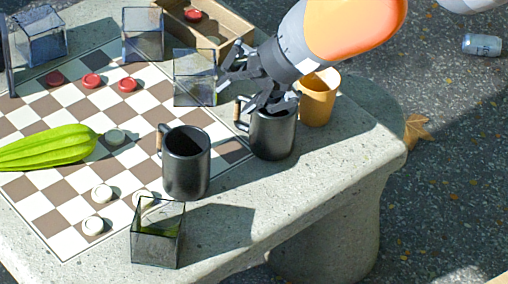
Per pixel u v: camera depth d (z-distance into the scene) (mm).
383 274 2715
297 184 1906
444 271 2720
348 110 2043
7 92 2073
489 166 2987
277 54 1611
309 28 1527
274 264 2709
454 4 1395
